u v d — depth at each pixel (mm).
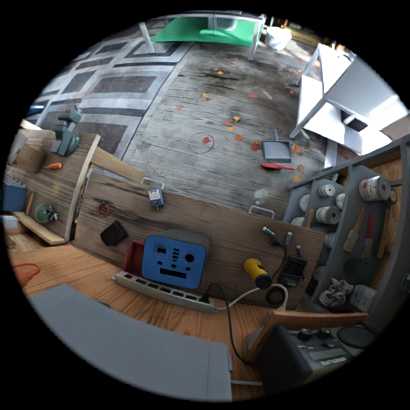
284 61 1686
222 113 1625
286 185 1587
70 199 671
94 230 664
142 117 1617
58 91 1664
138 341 187
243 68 1667
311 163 1601
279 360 197
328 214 934
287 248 664
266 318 507
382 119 755
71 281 392
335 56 891
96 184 675
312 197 1059
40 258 400
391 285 321
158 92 1641
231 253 663
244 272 659
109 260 657
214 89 1642
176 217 669
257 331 358
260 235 667
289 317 285
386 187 561
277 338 245
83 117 1624
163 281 419
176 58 1673
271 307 650
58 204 669
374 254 662
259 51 1695
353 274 657
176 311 474
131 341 181
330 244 973
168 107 1628
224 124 1617
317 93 1412
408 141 329
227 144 1605
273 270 659
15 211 601
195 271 421
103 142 1602
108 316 220
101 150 801
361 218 659
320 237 667
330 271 659
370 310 332
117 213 669
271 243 656
